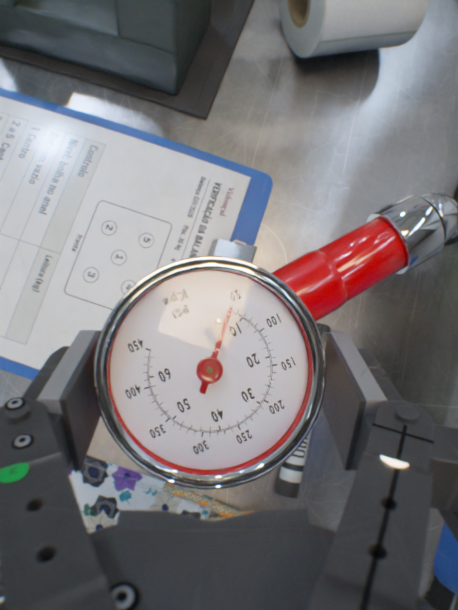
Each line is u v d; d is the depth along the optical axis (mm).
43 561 52
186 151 353
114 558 56
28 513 55
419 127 390
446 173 387
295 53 374
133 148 346
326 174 370
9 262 322
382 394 95
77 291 326
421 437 80
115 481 314
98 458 316
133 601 51
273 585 54
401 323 361
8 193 328
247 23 382
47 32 313
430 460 82
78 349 110
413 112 391
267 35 383
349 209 368
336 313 354
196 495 313
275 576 55
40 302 321
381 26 328
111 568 55
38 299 321
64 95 350
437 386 357
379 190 375
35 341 317
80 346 111
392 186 377
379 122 385
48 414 83
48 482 61
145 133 351
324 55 387
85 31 302
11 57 344
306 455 336
